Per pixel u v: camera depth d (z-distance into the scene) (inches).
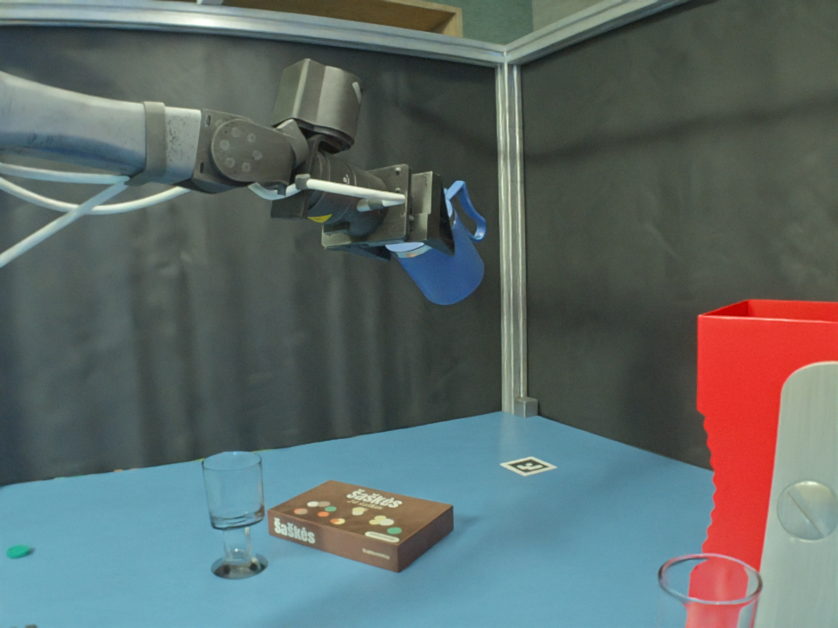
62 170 37.27
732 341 18.57
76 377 38.46
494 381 54.52
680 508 32.29
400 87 48.40
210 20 39.38
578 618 22.69
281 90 21.45
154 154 17.01
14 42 35.00
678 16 37.23
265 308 44.44
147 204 21.84
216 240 42.35
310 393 46.40
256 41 42.66
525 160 52.45
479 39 83.52
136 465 40.55
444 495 35.91
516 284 52.72
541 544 29.21
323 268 46.52
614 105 42.95
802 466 17.22
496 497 35.35
